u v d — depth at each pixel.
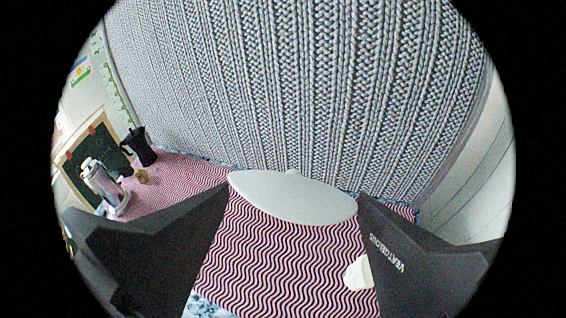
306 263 0.428
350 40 0.268
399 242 0.054
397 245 0.055
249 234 0.498
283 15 0.270
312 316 0.324
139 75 0.509
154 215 0.054
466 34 0.135
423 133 0.334
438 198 0.966
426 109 0.294
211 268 0.424
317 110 0.410
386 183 0.490
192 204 0.067
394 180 0.469
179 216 0.057
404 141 0.372
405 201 0.511
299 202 0.074
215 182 0.645
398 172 0.443
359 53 0.280
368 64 0.288
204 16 0.302
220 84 0.444
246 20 0.295
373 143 0.414
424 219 1.090
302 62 0.336
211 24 0.316
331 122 0.419
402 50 0.238
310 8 0.246
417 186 0.448
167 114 0.625
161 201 0.592
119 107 1.193
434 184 0.392
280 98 0.420
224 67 0.400
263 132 0.522
